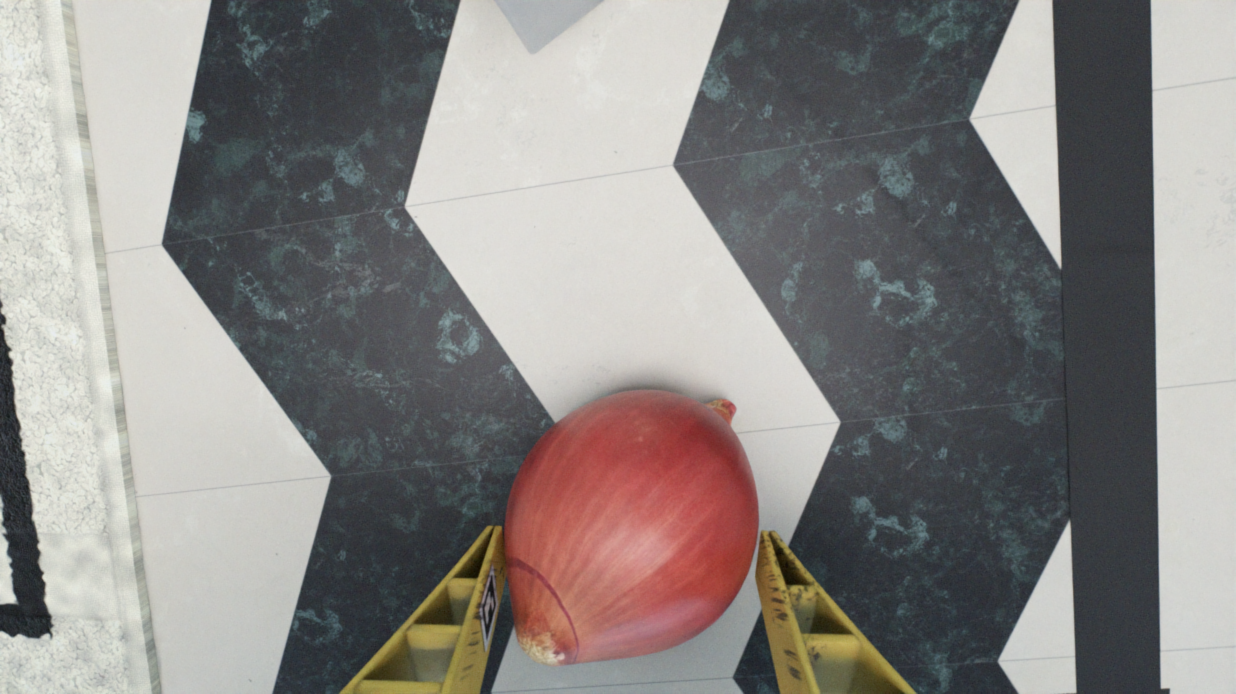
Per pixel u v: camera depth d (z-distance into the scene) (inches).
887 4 7.14
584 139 7.68
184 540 9.07
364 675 4.80
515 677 8.90
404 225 8.06
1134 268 7.31
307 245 8.22
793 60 7.32
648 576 5.37
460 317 8.17
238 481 8.84
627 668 8.72
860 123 7.36
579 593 5.46
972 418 7.76
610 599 5.41
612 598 5.41
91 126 8.25
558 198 7.82
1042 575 7.97
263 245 8.28
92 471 8.85
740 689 8.61
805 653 4.93
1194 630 7.90
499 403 8.30
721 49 7.38
